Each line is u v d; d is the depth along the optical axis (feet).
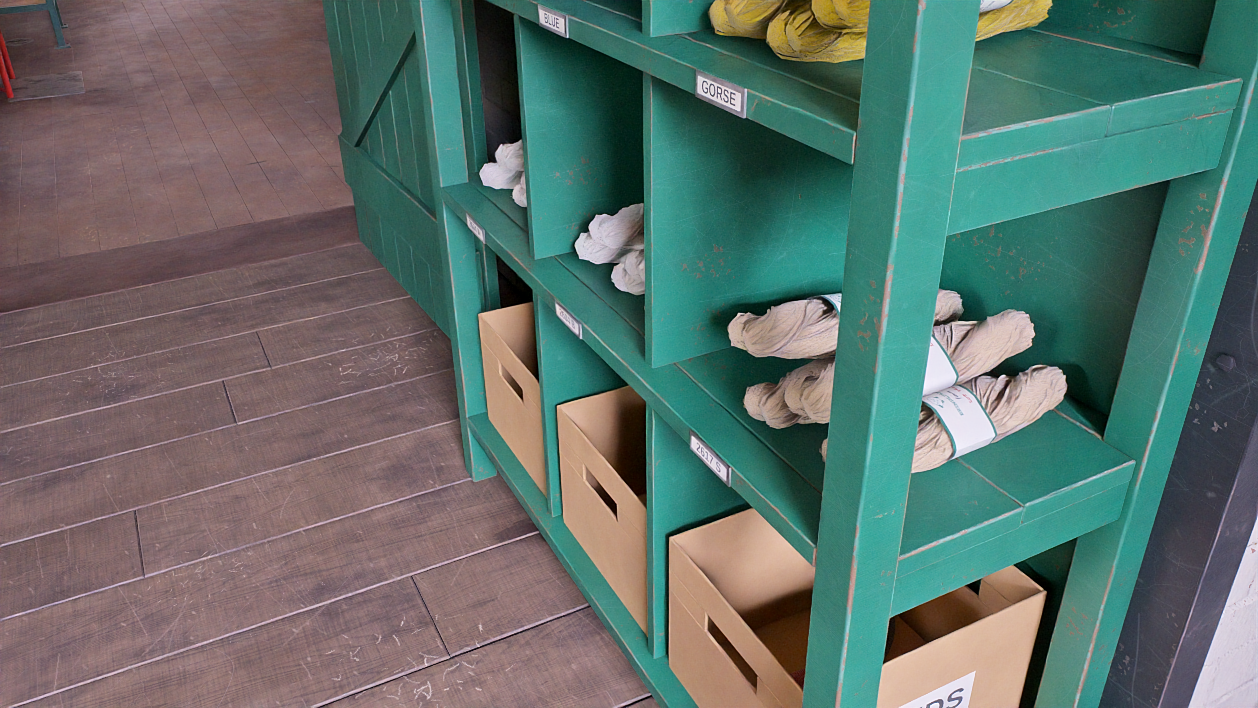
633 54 2.819
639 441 4.775
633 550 4.035
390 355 7.179
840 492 2.406
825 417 2.774
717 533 3.771
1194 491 2.880
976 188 2.099
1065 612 3.273
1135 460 2.882
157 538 5.459
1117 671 3.304
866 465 2.289
